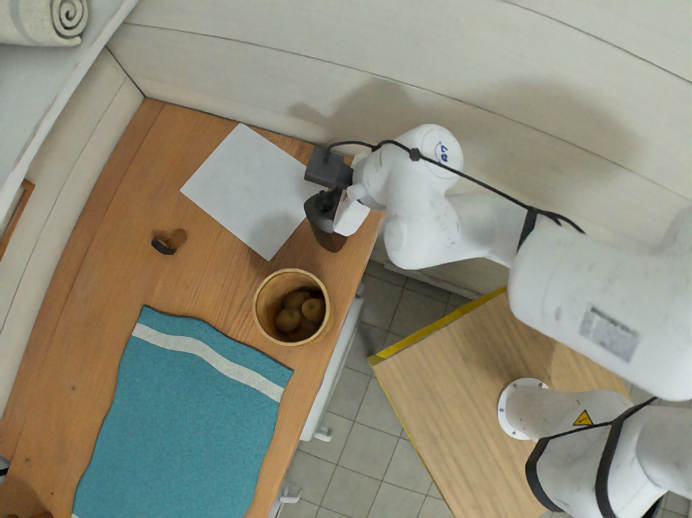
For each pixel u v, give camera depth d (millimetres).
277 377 737
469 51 454
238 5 511
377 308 1668
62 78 396
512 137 581
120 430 716
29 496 680
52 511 672
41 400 737
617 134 468
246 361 747
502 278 1272
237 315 776
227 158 862
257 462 697
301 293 725
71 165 771
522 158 622
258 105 785
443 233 378
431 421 712
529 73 446
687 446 251
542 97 474
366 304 1673
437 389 727
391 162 409
